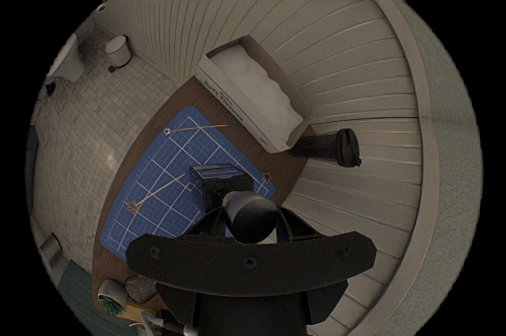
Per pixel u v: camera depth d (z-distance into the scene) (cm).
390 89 17.5
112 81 53.3
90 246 53.2
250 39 18.0
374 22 7.1
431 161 10.6
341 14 10.3
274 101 25.8
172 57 51.1
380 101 22.3
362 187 22.7
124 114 66.9
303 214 30.4
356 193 23.3
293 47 25.2
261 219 10.0
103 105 54.6
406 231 11.7
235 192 13.4
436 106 8.3
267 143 26.8
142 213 19.7
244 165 28.4
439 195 7.9
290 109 29.0
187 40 36.1
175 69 62.2
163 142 20.4
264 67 23.4
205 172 17.8
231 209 9.6
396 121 21.5
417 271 5.8
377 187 20.0
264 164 31.1
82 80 31.9
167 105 19.8
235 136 26.9
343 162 20.0
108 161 65.5
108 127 61.4
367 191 21.4
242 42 19.6
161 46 43.5
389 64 12.9
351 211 22.1
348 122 35.2
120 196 17.3
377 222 17.0
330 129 39.8
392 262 10.8
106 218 15.9
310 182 34.5
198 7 19.1
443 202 6.7
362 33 11.5
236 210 9.0
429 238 6.7
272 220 10.5
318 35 18.4
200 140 23.5
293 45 24.6
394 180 17.7
